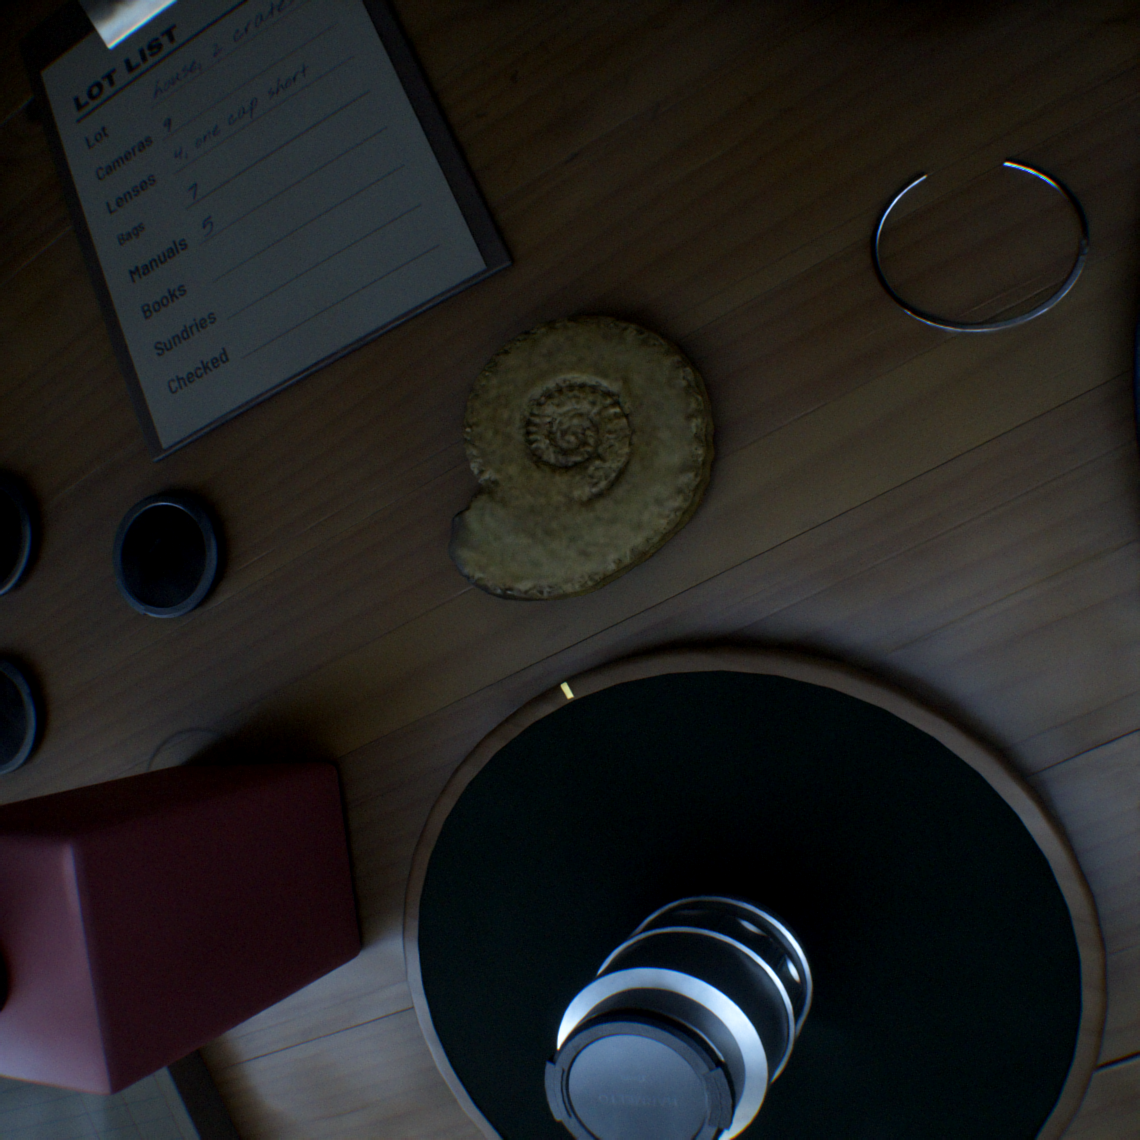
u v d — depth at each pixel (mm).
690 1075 214
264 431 392
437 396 367
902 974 283
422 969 336
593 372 328
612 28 346
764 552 326
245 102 395
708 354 333
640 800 310
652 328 340
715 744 303
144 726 411
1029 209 299
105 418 421
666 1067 216
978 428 304
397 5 376
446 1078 333
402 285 367
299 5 387
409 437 370
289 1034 386
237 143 395
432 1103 364
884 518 314
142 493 413
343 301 376
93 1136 398
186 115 405
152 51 413
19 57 448
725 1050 220
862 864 287
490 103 362
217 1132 386
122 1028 263
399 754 370
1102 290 292
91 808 302
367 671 375
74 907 260
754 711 299
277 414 390
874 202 315
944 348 308
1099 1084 287
